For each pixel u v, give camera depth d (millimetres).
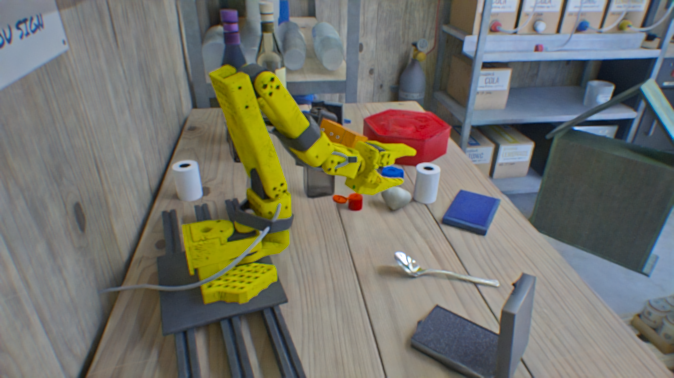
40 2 429
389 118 926
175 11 1083
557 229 2105
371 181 583
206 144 935
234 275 516
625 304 1759
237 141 476
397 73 2447
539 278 586
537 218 2155
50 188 428
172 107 978
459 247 641
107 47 605
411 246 641
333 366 459
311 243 642
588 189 1941
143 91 762
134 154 690
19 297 367
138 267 588
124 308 524
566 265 611
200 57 1146
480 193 779
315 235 659
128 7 711
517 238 664
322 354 472
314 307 531
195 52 1138
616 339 499
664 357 1395
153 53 846
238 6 2146
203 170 832
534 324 516
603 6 2100
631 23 2166
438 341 476
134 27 736
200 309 489
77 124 496
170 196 747
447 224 689
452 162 885
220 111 1110
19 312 366
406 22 2317
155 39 869
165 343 480
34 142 405
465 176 834
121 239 610
